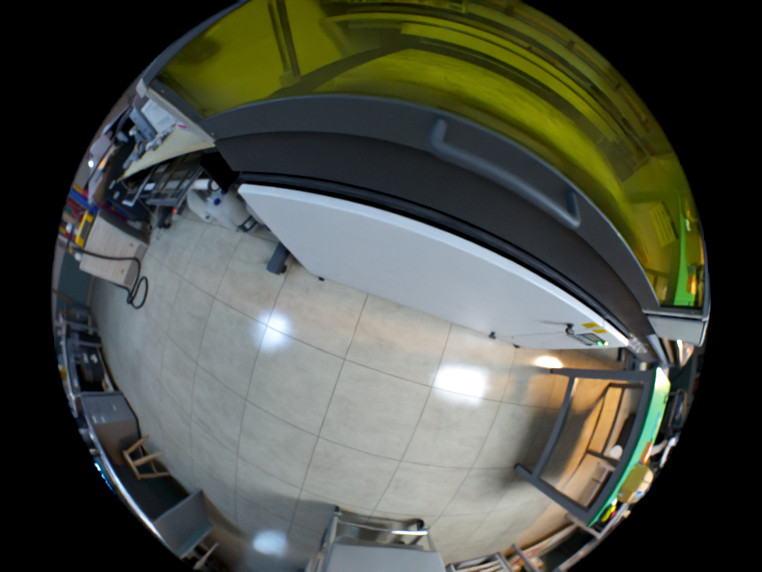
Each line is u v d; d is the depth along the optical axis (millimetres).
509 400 870
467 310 605
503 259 295
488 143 122
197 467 646
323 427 820
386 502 724
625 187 176
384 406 856
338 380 874
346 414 841
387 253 413
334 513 599
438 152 115
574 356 927
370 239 376
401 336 928
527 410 855
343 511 694
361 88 128
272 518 620
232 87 132
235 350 873
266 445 772
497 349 928
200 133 149
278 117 144
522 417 846
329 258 578
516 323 541
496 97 123
